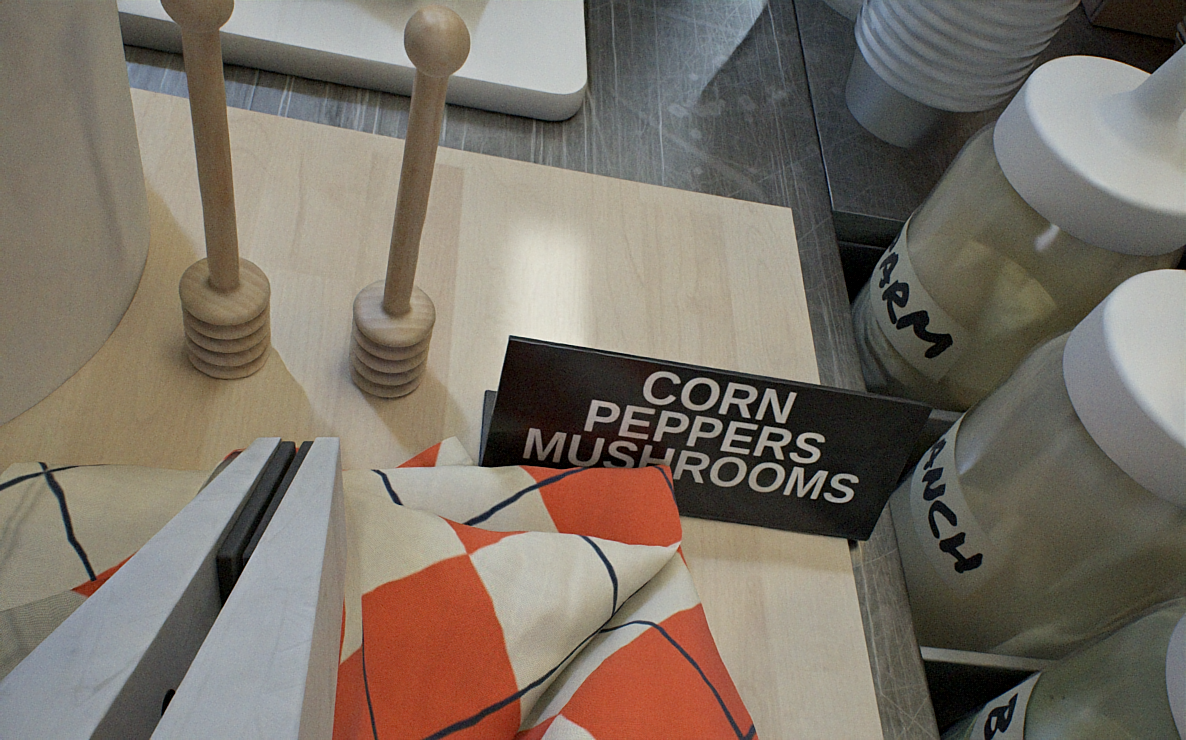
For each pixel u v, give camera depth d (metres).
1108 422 0.235
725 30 0.405
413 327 0.255
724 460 0.264
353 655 0.167
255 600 0.107
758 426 0.259
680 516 0.275
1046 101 0.282
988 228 0.361
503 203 0.323
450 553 0.205
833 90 0.400
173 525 0.123
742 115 0.378
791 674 0.257
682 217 0.339
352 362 0.268
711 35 0.401
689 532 0.272
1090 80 0.292
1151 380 0.230
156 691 0.102
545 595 0.211
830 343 0.325
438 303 0.295
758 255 0.338
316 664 0.105
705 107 0.376
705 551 0.270
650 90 0.374
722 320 0.318
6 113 0.192
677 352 0.306
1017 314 0.351
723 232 0.340
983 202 0.352
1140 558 0.247
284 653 0.099
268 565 0.114
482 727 0.204
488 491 0.244
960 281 0.307
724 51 0.397
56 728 0.089
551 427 0.255
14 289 0.219
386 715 0.197
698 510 0.273
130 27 0.317
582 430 0.256
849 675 0.261
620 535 0.248
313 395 0.268
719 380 0.251
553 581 0.213
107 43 0.221
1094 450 0.313
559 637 0.212
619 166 0.348
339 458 0.147
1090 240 0.279
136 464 0.247
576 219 0.327
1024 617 0.279
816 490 0.272
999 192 0.348
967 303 0.308
